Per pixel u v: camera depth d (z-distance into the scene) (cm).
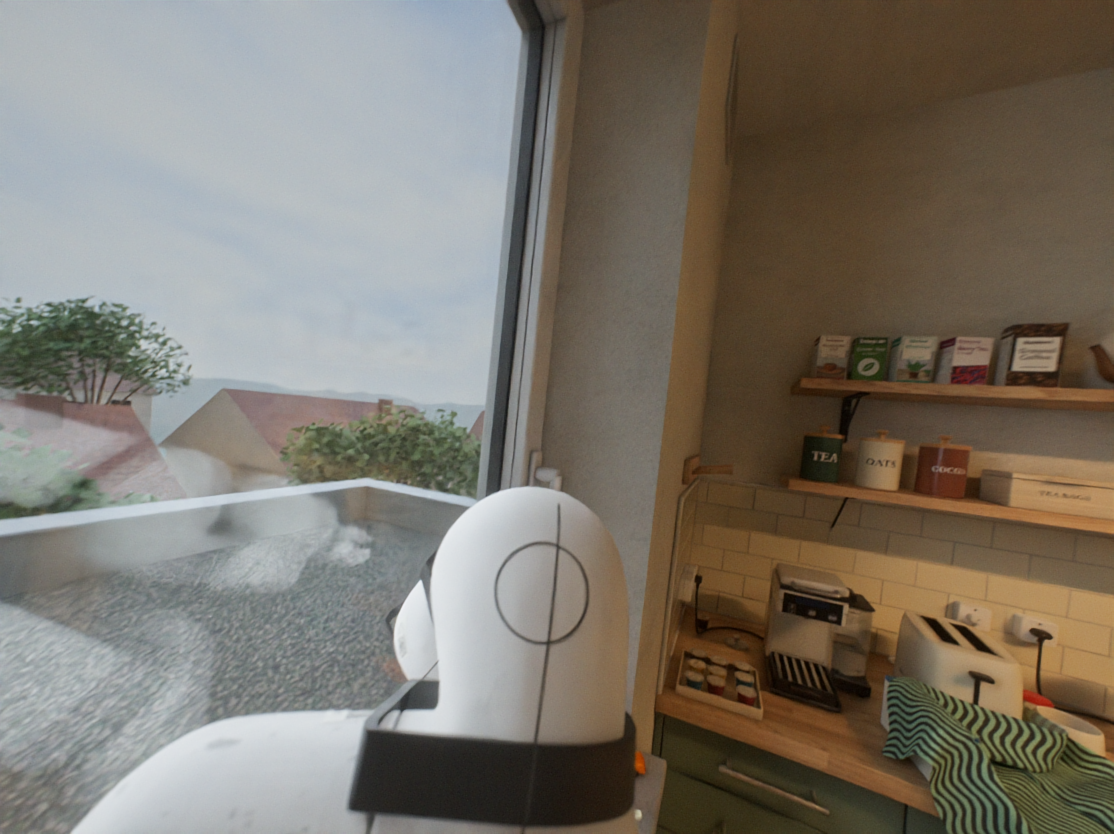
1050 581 121.6
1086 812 83.7
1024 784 88.2
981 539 126.6
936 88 127.7
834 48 117.1
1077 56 117.2
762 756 97.8
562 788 12.7
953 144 130.8
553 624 14.3
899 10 107.1
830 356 128.4
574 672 13.9
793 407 145.3
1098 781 91.7
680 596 122.0
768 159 148.8
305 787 12.9
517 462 67.1
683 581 121.7
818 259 143.0
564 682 13.7
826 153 142.5
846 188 140.3
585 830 12.9
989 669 97.2
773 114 140.7
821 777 93.6
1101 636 118.4
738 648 128.0
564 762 12.9
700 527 155.4
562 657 14.0
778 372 147.1
